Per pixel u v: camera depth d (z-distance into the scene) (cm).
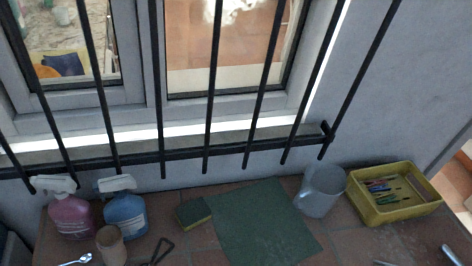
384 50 75.2
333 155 103.2
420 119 96.7
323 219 95.6
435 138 105.4
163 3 64.5
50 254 86.9
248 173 102.9
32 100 75.8
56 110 79.1
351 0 64.5
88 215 82.1
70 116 78.5
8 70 69.2
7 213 97.8
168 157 80.8
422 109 93.4
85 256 86.1
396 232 93.1
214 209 97.1
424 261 87.3
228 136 85.6
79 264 85.2
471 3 69.6
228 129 87.0
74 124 80.5
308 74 80.9
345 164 108.2
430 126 100.1
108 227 74.3
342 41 71.4
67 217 80.2
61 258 86.2
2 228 96.1
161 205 97.9
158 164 92.3
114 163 77.3
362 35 71.1
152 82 75.0
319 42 74.4
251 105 85.6
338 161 106.2
